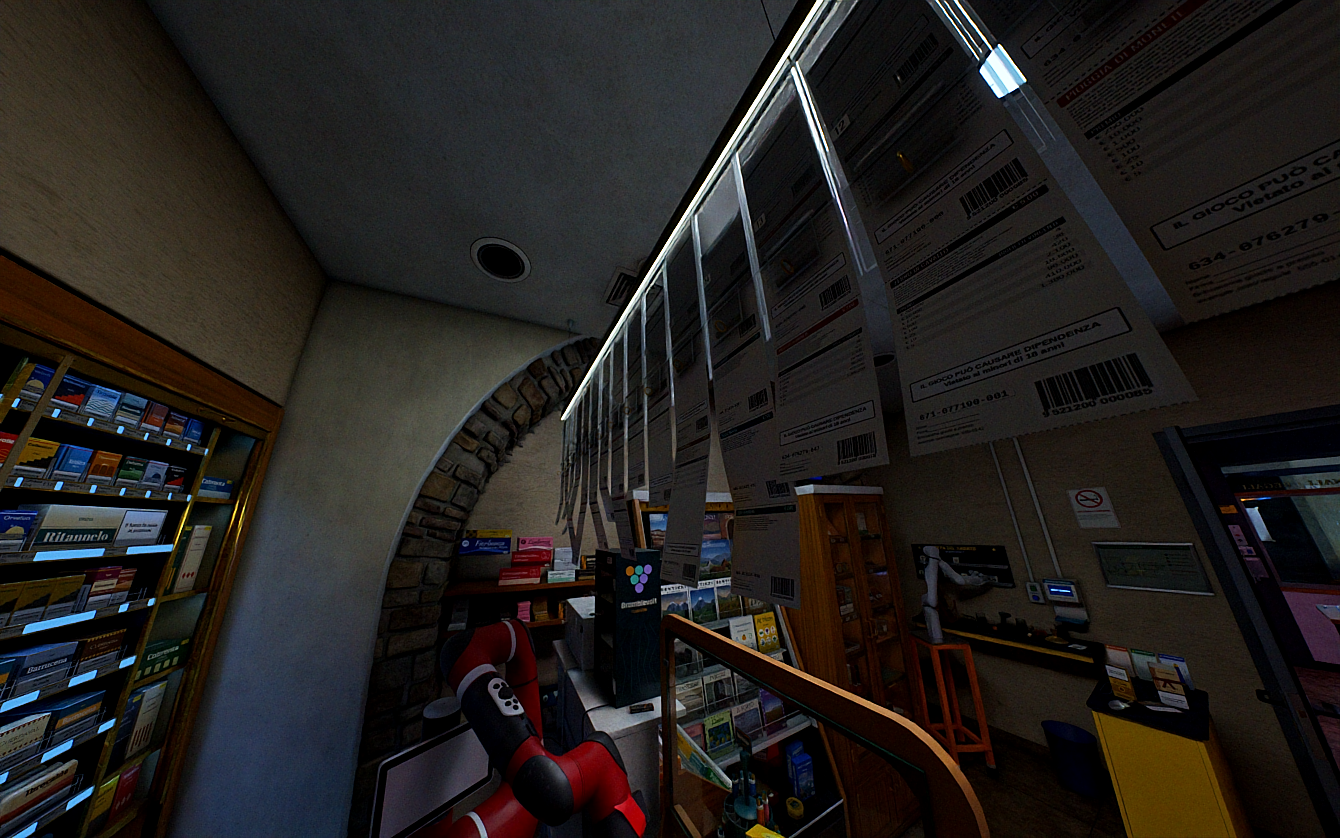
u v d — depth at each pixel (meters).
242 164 0.865
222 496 0.982
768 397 0.337
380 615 1.212
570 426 1.371
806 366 0.287
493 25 0.668
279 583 1.055
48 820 0.570
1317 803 1.322
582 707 0.930
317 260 1.271
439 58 0.715
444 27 0.665
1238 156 0.106
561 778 0.502
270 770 0.925
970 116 0.188
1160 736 1.196
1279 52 0.098
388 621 1.230
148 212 0.655
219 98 0.745
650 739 0.835
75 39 0.496
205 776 0.861
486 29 0.674
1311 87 0.093
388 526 1.249
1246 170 0.104
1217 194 0.110
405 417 1.379
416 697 1.237
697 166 0.994
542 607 1.747
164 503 0.822
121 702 0.698
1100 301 0.122
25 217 0.477
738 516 0.382
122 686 0.707
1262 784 1.451
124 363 0.637
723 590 2.117
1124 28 0.132
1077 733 2.024
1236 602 1.591
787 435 0.286
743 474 0.373
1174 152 0.119
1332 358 1.414
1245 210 0.104
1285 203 0.097
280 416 1.147
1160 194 0.122
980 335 0.161
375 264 1.315
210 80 0.710
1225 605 1.621
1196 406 1.776
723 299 0.414
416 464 1.353
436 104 0.803
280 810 0.911
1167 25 0.121
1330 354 1.419
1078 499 2.192
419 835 0.592
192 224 0.754
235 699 0.933
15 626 0.518
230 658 0.952
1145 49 0.126
